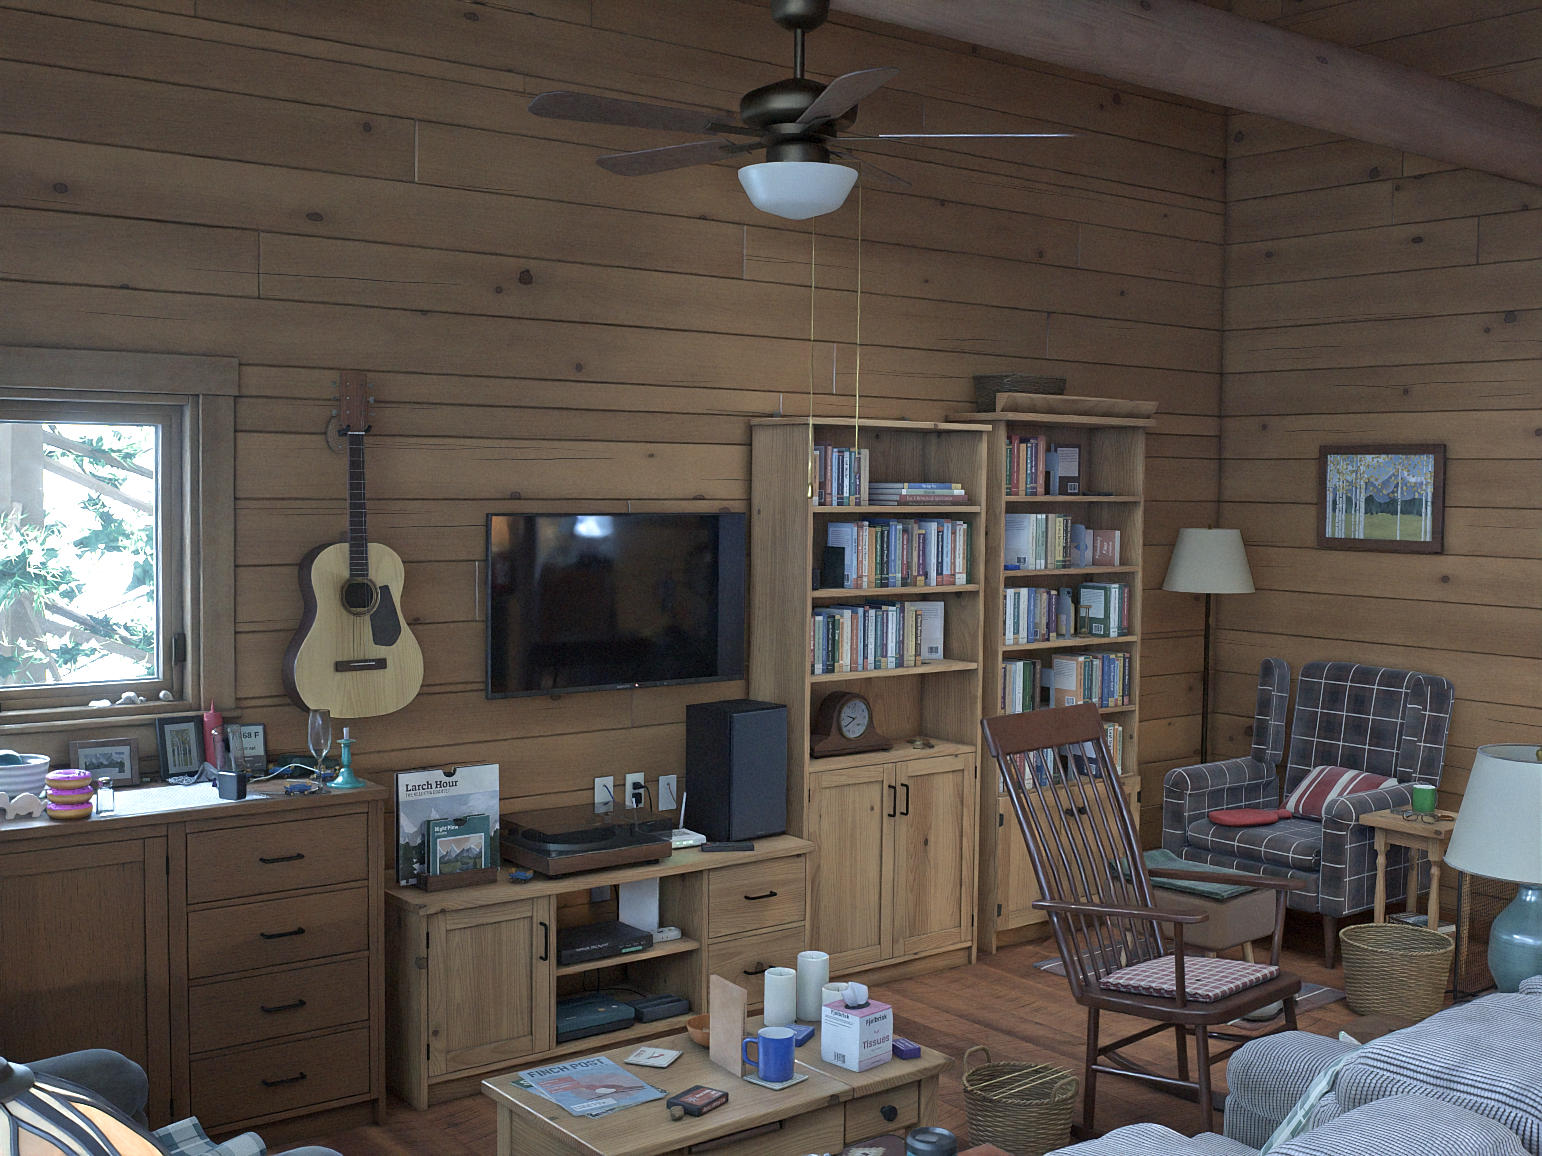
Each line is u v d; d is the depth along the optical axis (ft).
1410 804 20.199
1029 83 21.232
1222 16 15.284
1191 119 23.259
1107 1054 16.136
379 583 15.538
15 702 14.268
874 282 19.778
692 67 18.020
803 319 19.139
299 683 15.050
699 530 18.038
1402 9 21.532
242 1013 13.795
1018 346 21.332
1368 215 22.018
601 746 17.739
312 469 15.597
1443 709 20.765
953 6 13.245
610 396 17.591
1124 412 21.179
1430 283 21.342
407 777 15.412
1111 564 21.500
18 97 13.820
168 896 13.371
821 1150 11.578
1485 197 20.714
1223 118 23.699
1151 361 22.969
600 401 17.518
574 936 16.433
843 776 18.438
